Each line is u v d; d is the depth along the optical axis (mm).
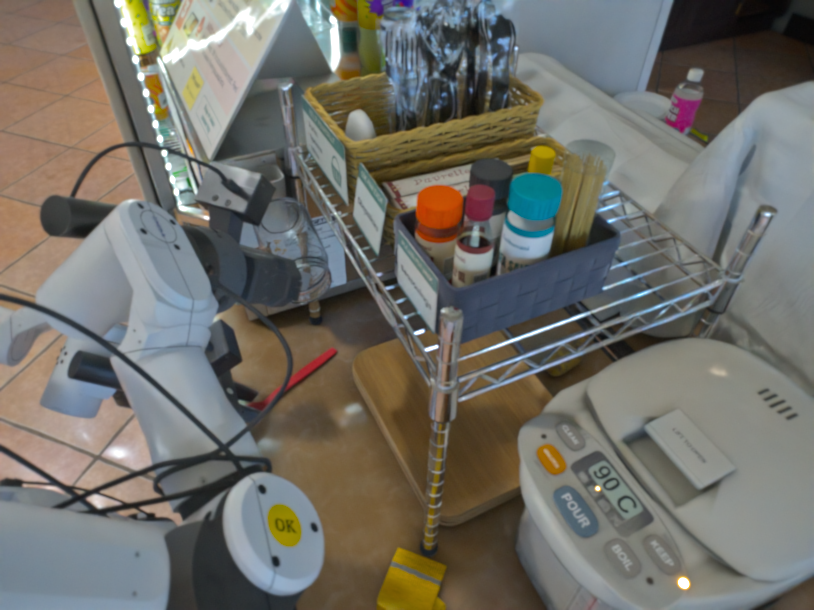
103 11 1040
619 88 1701
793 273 779
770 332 833
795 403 525
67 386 690
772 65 3727
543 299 561
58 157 2831
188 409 420
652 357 571
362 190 646
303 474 838
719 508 460
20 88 3372
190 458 390
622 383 550
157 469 380
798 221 752
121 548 300
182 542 324
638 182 1046
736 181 829
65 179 2692
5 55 3708
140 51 1160
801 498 462
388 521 788
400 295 1108
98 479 1610
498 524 787
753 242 580
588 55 1574
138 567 301
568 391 552
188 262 473
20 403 1790
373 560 751
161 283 432
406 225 582
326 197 723
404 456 820
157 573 306
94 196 2596
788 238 770
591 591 454
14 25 4085
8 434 1711
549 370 956
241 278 578
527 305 554
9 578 254
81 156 2840
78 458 1656
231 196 582
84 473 1624
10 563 258
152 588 299
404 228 556
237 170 590
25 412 1767
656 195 1017
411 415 878
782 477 473
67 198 468
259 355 998
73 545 282
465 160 696
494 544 767
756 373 550
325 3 1734
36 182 2671
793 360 810
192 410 420
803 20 3972
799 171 734
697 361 562
